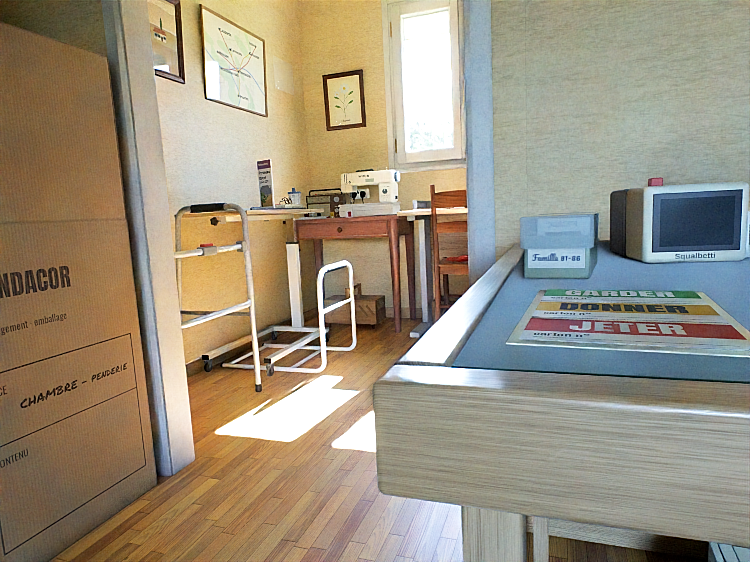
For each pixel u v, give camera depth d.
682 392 0.179
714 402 0.169
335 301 3.395
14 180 1.095
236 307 2.024
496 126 1.091
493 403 0.191
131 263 1.397
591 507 0.184
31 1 1.459
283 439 1.752
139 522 1.306
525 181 1.088
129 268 1.390
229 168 2.834
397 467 0.208
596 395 0.181
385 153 3.538
